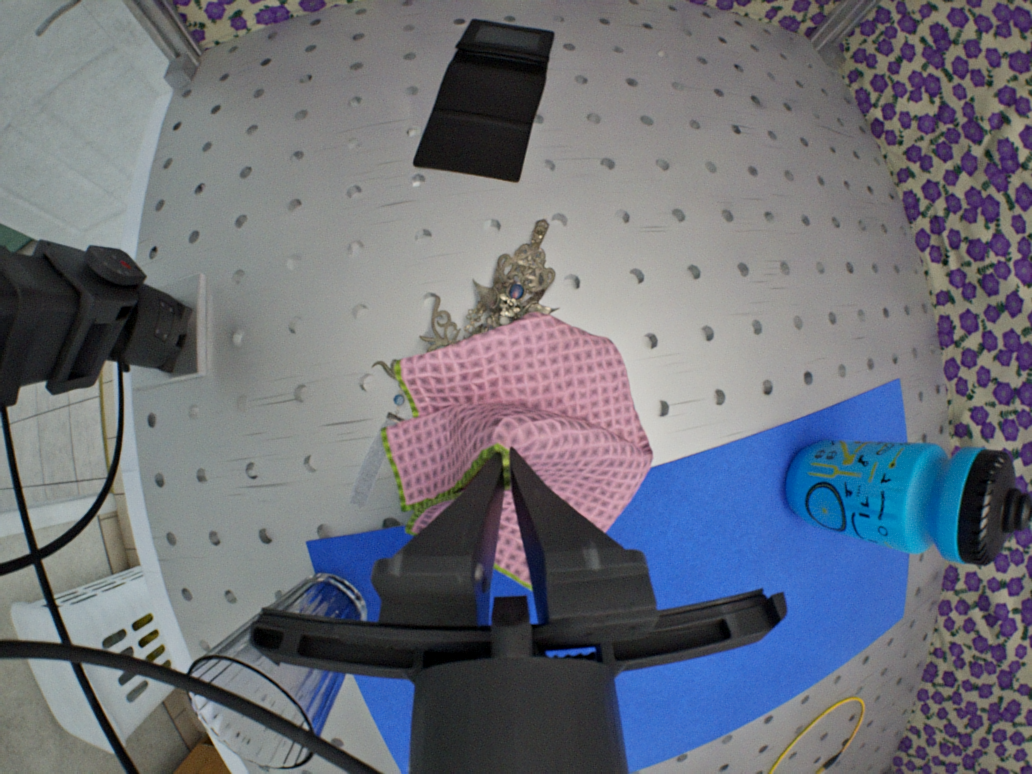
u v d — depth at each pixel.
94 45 0.298
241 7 0.250
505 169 0.295
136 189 0.270
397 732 0.254
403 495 0.265
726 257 0.310
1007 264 0.216
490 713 0.072
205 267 0.271
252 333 0.272
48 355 0.112
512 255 0.294
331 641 0.107
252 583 0.257
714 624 0.111
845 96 0.357
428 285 0.287
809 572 0.295
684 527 0.287
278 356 0.273
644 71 0.321
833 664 0.292
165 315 0.227
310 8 0.290
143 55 0.394
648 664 0.103
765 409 0.304
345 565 0.263
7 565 0.053
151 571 0.249
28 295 0.083
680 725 0.274
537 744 0.066
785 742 0.284
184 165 0.274
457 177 0.295
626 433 0.285
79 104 0.397
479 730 0.069
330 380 0.276
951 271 0.300
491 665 0.082
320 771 0.244
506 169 0.295
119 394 0.170
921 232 0.332
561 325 0.264
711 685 0.279
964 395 0.305
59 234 0.734
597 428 0.227
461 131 0.295
